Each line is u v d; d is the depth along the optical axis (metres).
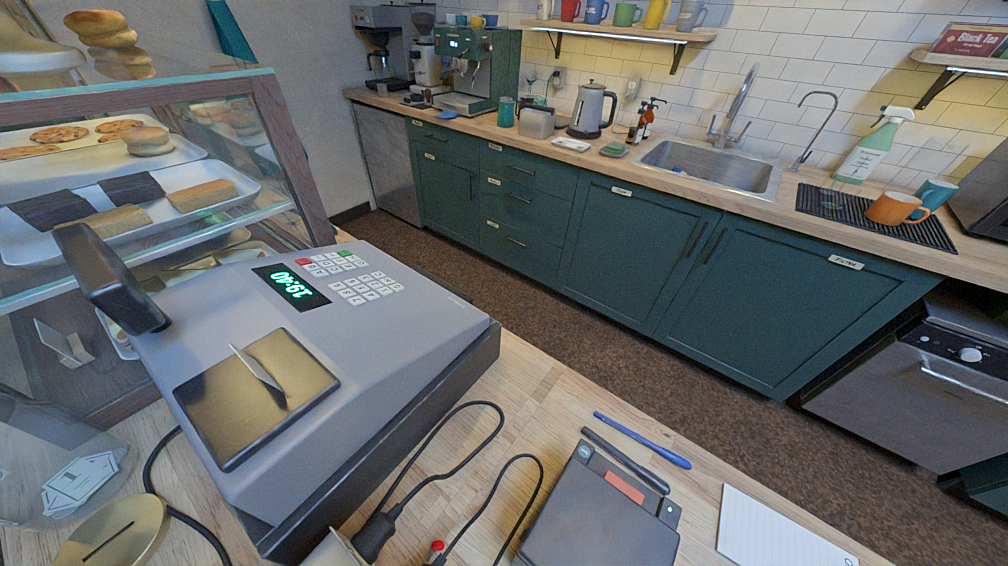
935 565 1.122
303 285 0.463
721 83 1.470
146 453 0.456
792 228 1.081
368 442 0.388
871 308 1.081
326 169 2.314
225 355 0.356
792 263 1.156
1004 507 1.146
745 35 1.347
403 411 0.419
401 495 0.430
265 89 0.450
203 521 0.401
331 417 0.314
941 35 1.017
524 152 1.582
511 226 1.908
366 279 0.514
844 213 1.089
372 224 2.619
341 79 2.133
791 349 1.313
